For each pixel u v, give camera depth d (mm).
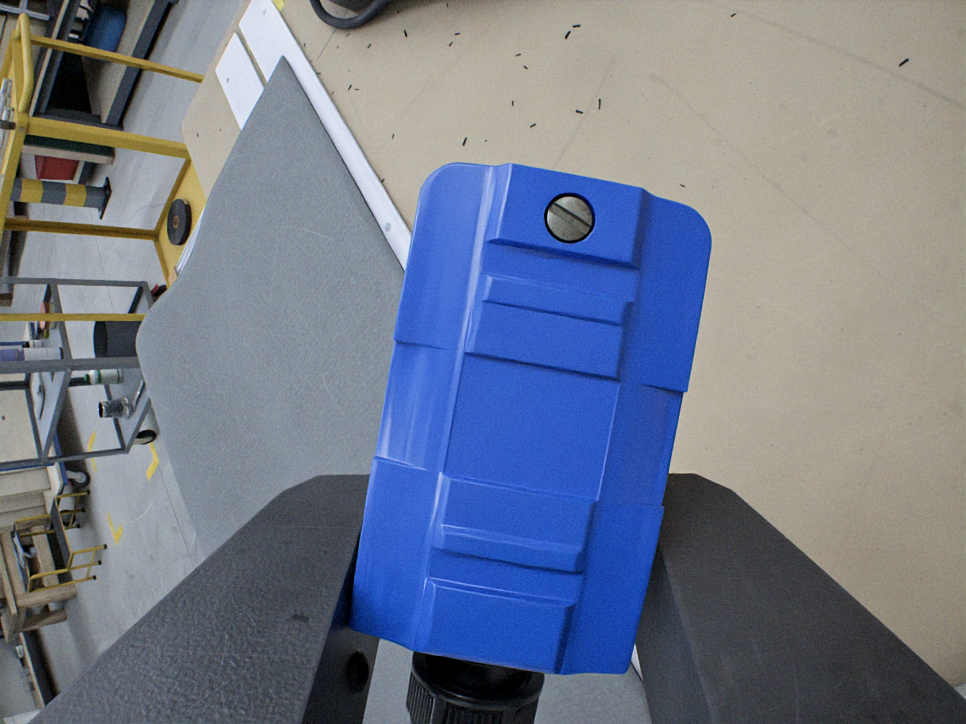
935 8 176
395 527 79
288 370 411
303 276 394
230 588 77
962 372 182
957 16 172
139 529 2972
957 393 183
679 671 72
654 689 84
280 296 415
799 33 207
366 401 360
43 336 2200
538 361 76
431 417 78
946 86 178
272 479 452
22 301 4635
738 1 220
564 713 282
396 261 339
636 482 79
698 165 237
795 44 209
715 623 71
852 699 59
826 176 207
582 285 77
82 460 3578
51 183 2872
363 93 360
